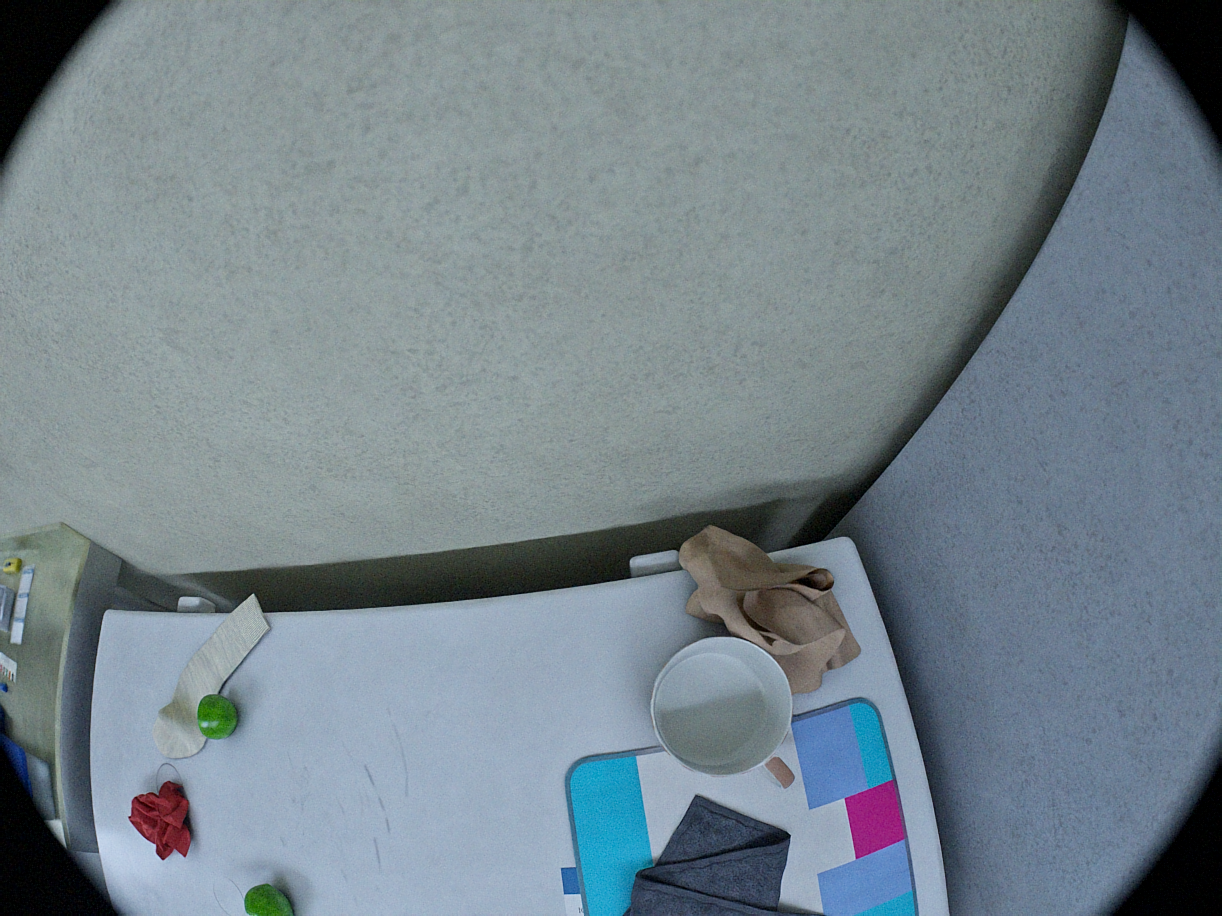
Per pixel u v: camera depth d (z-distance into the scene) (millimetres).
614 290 279
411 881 264
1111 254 151
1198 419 111
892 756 310
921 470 396
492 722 354
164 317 209
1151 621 141
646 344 325
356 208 198
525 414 371
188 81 106
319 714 350
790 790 305
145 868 192
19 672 258
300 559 558
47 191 95
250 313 231
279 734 334
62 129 75
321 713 351
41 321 156
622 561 722
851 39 149
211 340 238
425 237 224
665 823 298
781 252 267
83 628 367
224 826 263
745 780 314
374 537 526
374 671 378
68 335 179
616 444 430
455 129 177
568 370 336
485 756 336
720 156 208
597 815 305
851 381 398
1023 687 253
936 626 381
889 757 308
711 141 201
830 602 395
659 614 406
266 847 260
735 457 487
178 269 187
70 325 174
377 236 215
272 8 98
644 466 473
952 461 348
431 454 397
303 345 265
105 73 71
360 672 377
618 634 397
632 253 257
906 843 258
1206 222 74
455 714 357
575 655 388
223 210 171
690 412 404
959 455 338
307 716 348
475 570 667
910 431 504
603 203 226
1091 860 118
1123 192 126
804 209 240
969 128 185
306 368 282
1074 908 104
